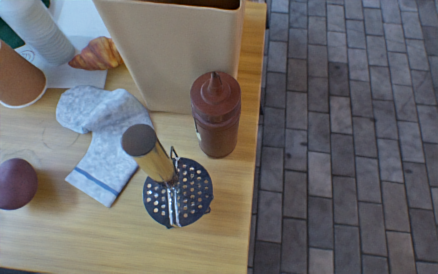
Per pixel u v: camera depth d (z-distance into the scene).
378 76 1.417
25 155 0.451
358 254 1.098
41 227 0.408
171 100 0.440
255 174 1.219
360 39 1.508
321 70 1.429
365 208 1.164
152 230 0.408
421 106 1.353
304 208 1.165
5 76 0.427
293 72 1.425
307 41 1.505
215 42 0.304
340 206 1.168
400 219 1.148
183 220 0.375
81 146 0.457
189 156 0.451
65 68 0.514
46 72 0.511
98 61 0.488
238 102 0.308
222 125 0.328
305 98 1.367
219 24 0.278
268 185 1.200
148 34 0.304
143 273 0.386
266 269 1.075
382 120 1.321
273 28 1.535
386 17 1.568
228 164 0.447
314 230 1.131
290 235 1.123
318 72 1.424
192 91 0.313
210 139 0.367
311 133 1.295
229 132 0.355
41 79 0.489
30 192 0.394
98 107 0.436
